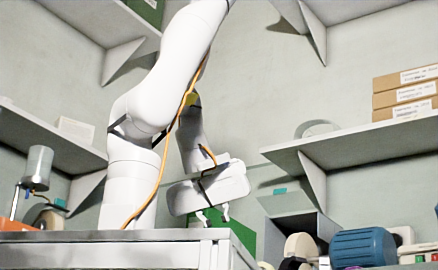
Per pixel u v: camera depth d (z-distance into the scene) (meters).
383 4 2.247
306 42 2.419
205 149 1.551
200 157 1.563
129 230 0.903
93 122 2.486
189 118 1.607
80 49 2.504
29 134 2.051
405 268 1.239
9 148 2.145
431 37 2.124
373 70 2.203
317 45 2.288
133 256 0.888
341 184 2.106
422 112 1.795
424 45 2.128
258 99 2.446
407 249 1.425
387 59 2.188
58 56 2.403
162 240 0.887
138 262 0.882
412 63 2.128
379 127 1.855
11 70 2.213
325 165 2.115
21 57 2.259
